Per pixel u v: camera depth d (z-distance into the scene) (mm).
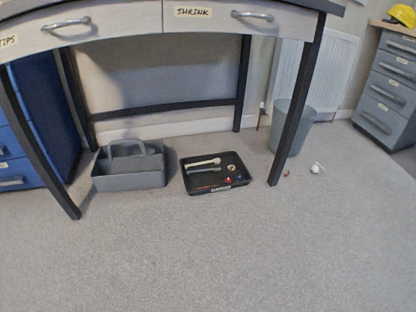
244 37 897
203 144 1150
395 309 396
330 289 508
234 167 984
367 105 1238
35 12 255
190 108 1079
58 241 599
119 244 633
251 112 1271
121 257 594
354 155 1125
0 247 508
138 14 335
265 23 414
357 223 716
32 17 258
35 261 513
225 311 477
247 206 806
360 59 1215
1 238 540
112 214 734
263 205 811
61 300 433
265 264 602
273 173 852
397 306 402
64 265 531
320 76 1112
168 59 921
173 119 1148
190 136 1213
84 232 651
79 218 689
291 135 715
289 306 480
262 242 671
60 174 736
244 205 810
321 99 1243
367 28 1050
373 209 771
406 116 938
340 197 842
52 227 641
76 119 958
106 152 958
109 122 1036
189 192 809
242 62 977
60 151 760
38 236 596
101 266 556
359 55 1189
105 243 628
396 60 917
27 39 280
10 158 596
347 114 1548
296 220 747
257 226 727
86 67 814
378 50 1029
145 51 862
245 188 888
